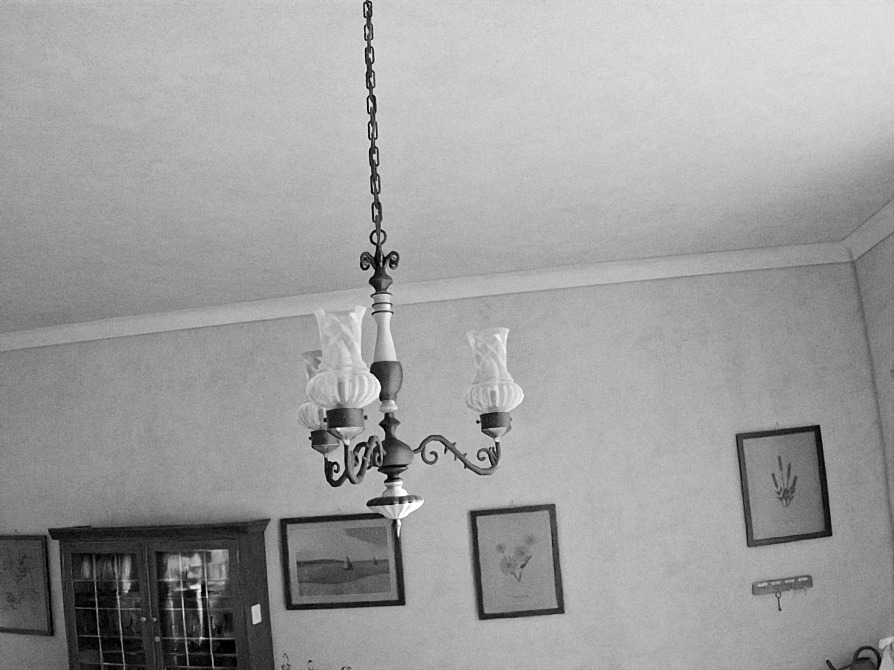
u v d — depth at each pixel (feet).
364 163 7.298
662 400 11.356
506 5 4.920
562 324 11.704
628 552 11.021
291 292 11.737
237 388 12.039
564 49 5.532
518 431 11.489
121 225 8.176
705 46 5.564
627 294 11.686
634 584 10.931
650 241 10.633
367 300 12.023
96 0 4.278
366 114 6.311
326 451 3.731
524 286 11.828
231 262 9.955
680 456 11.187
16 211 7.350
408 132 6.724
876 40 5.439
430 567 11.265
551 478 11.321
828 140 7.418
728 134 7.207
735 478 11.048
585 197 8.723
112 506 11.911
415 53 5.435
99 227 8.146
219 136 6.398
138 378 12.244
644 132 7.077
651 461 11.218
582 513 11.187
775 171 8.238
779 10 5.063
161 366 12.238
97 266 9.484
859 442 10.938
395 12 4.896
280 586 11.426
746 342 11.377
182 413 12.061
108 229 8.244
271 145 6.696
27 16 4.268
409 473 11.539
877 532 10.675
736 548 10.869
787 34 5.391
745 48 5.600
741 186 8.665
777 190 8.857
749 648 10.589
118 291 10.719
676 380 11.386
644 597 10.883
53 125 5.746
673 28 5.300
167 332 12.330
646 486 11.162
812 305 11.369
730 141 7.376
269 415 11.910
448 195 8.334
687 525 11.002
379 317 3.465
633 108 6.569
